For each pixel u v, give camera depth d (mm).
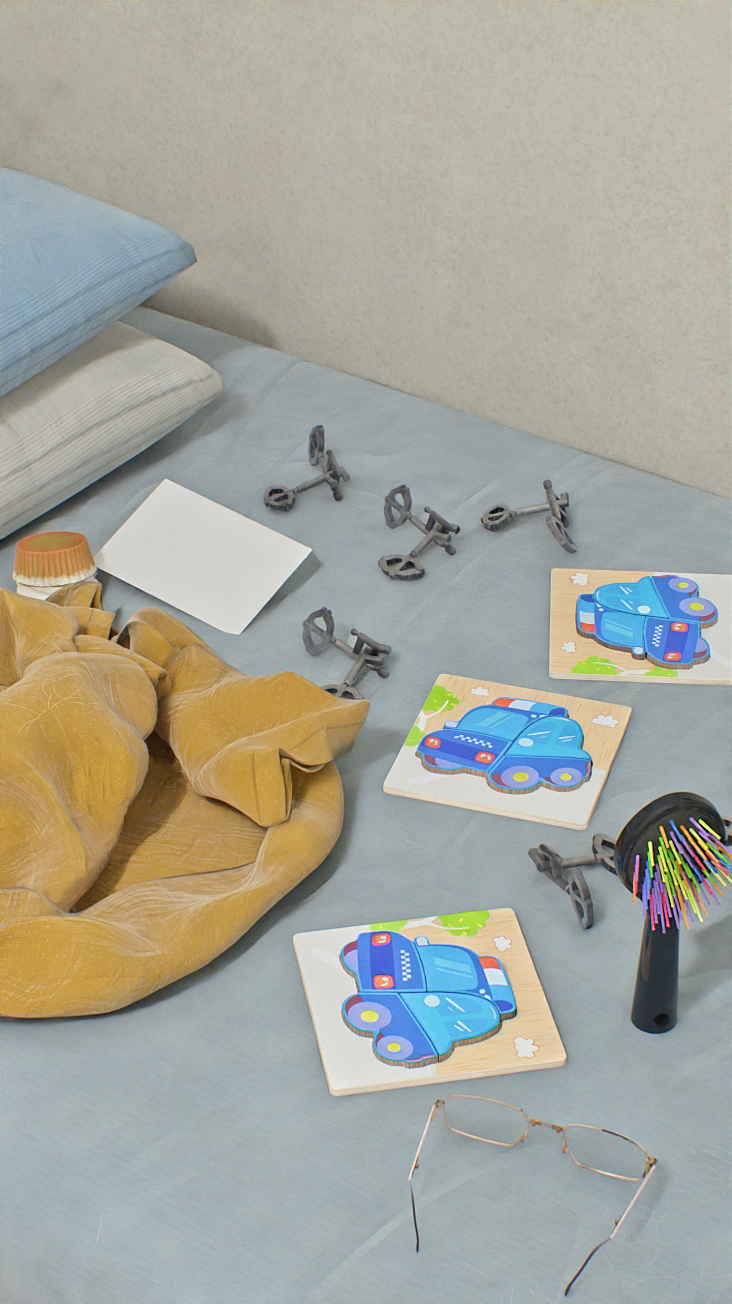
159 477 2164
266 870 1659
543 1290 1409
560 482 2153
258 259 2397
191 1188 1472
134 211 2464
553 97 2112
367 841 1746
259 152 2333
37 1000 1576
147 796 1778
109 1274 1442
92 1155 1494
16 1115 1522
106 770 1684
